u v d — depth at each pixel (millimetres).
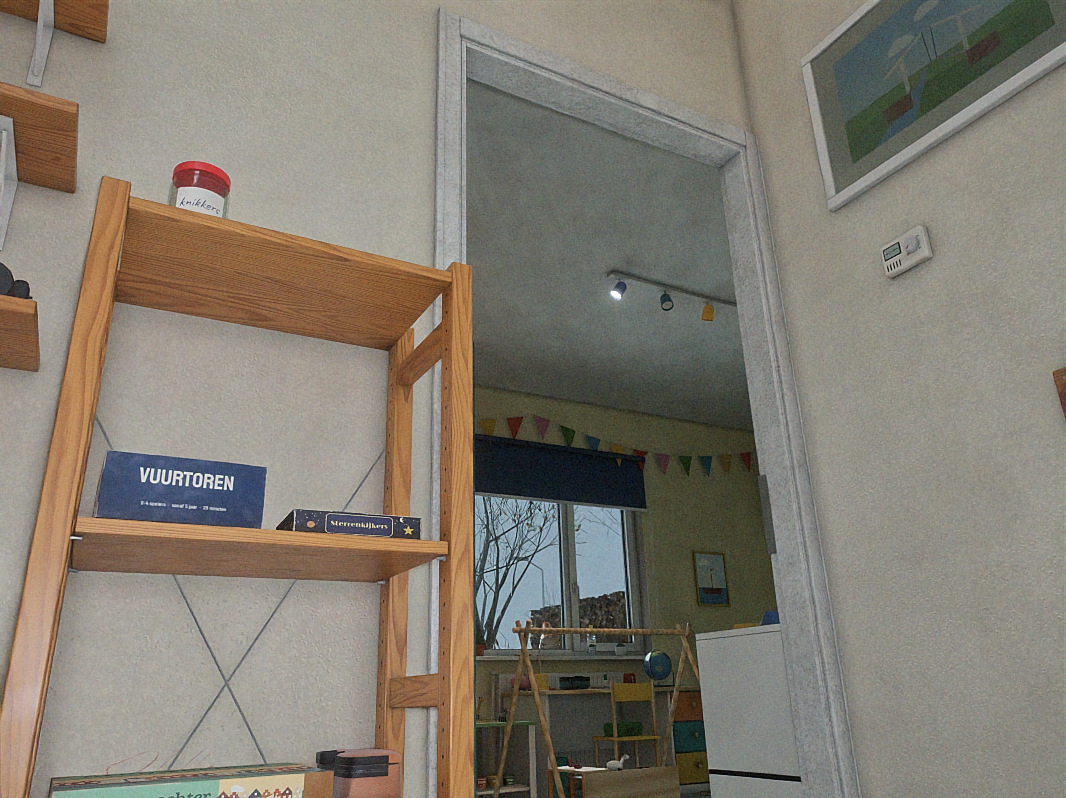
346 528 1086
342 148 1609
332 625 1297
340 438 1408
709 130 2213
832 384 1931
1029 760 1419
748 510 6920
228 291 1257
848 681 1770
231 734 1176
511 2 2001
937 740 1572
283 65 1605
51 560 868
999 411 1559
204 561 1093
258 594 1257
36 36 1318
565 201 3795
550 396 6249
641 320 5028
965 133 1714
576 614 5846
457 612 1076
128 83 1430
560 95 2036
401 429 1405
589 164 3537
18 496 1143
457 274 1258
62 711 1087
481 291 4607
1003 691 1475
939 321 1703
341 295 1281
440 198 1668
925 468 1681
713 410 6677
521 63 1944
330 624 1296
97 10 1361
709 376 5955
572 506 6136
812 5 2184
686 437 6842
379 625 1314
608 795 3075
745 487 6991
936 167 1765
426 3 1855
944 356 1680
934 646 1606
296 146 1558
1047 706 1406
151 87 1449
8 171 1250
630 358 5591
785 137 2202
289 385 1394
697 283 4596
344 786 1048
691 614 6259
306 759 1214
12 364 1174
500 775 3498
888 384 1792
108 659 1132
